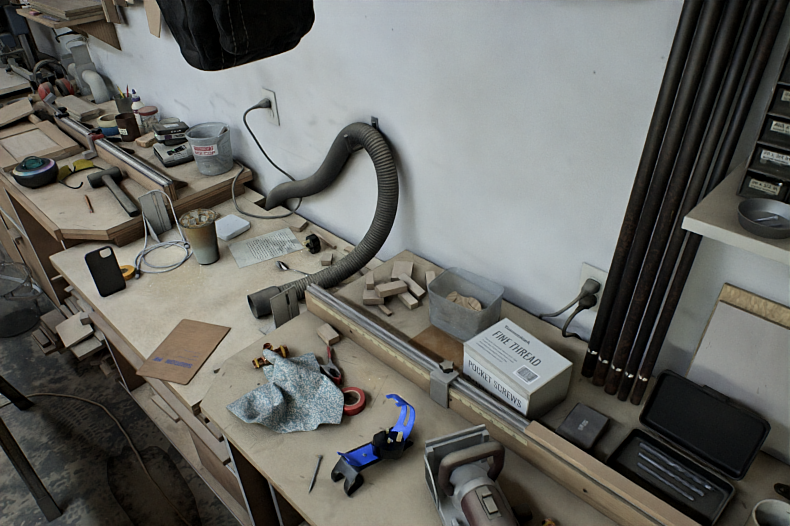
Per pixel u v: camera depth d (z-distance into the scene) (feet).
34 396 7.986
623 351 3.733
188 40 2.679
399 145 5.064
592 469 3.167
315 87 5.551
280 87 5.971
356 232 6.165
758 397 3.459
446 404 3.849
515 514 3.174
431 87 4.500
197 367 4.688
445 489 3.119
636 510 3.038
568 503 3.299
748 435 3.243
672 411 3.519
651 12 3.131
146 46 7.808
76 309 8.347
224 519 6.398
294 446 3.689
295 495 3.406
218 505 6.540
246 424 3.846
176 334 5.022
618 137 3.587
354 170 5.698
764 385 3.420
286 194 6.426
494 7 3.798
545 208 4.235
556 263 4.392
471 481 3.077
